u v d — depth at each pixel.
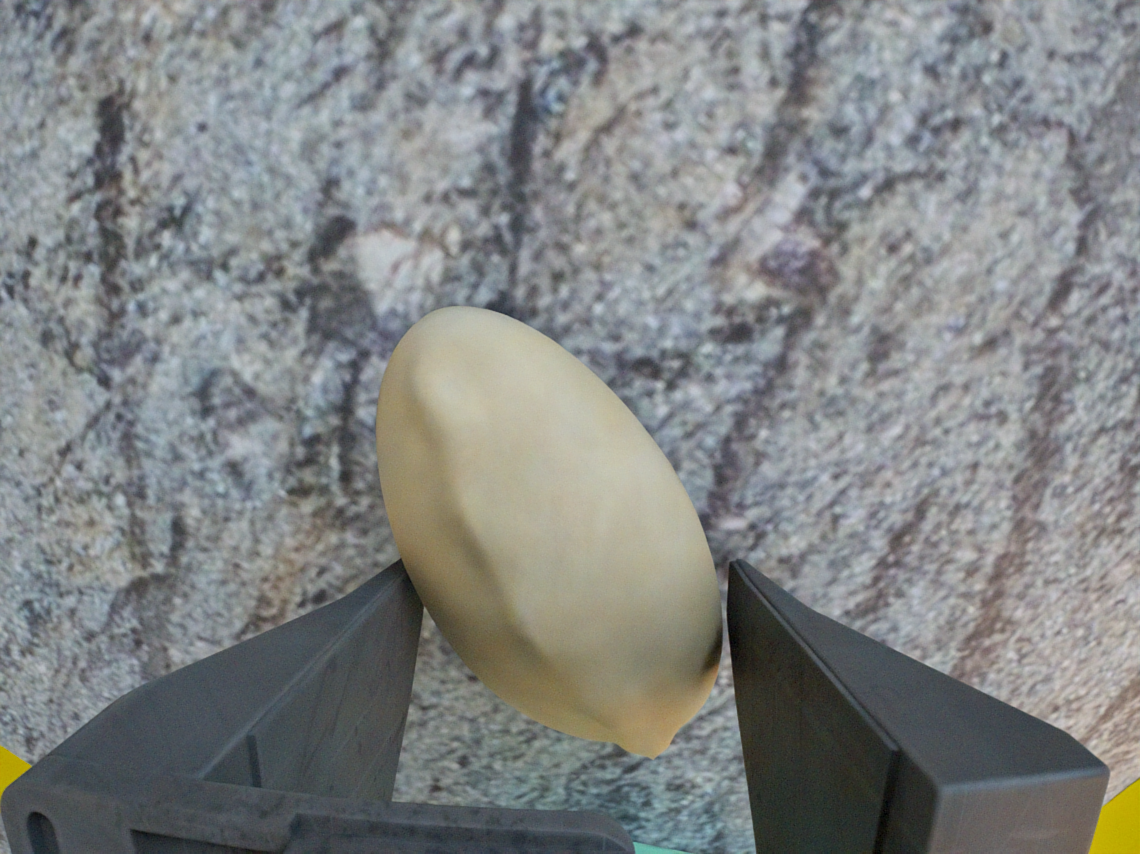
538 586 0.108
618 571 0.109
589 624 0.110
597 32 0.106
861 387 0.126
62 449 0.138
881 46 0.104
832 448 0.131
